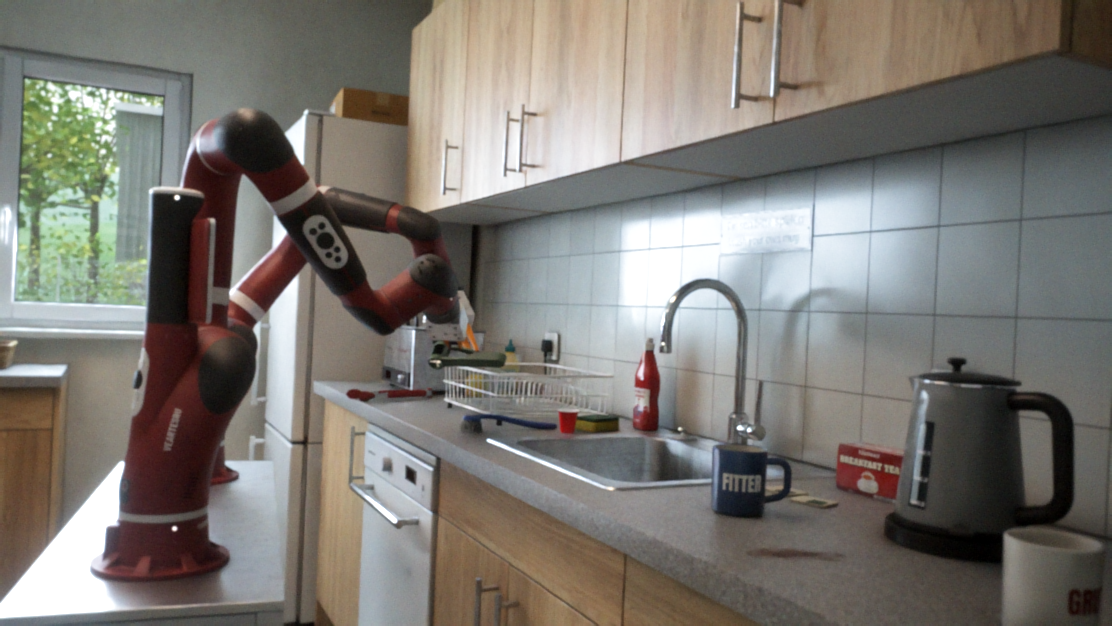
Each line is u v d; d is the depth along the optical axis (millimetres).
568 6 2029
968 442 1079
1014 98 1163
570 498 1310
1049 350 1290
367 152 3177
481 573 1713
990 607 884
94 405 3460
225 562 1432
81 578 1332
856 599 890
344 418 2780
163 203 1389
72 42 3395
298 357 3086
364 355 3191
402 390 2601
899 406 1532
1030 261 1322
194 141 1586
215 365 1415
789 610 881
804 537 1137
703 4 1550
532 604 1503
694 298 2090
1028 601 771
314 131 3091
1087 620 756
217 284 1607
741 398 1814
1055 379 1280
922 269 1500
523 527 1548
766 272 1861
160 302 1390
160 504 1366
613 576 1266
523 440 1859
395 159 3224
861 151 1564
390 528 2237
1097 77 1051
